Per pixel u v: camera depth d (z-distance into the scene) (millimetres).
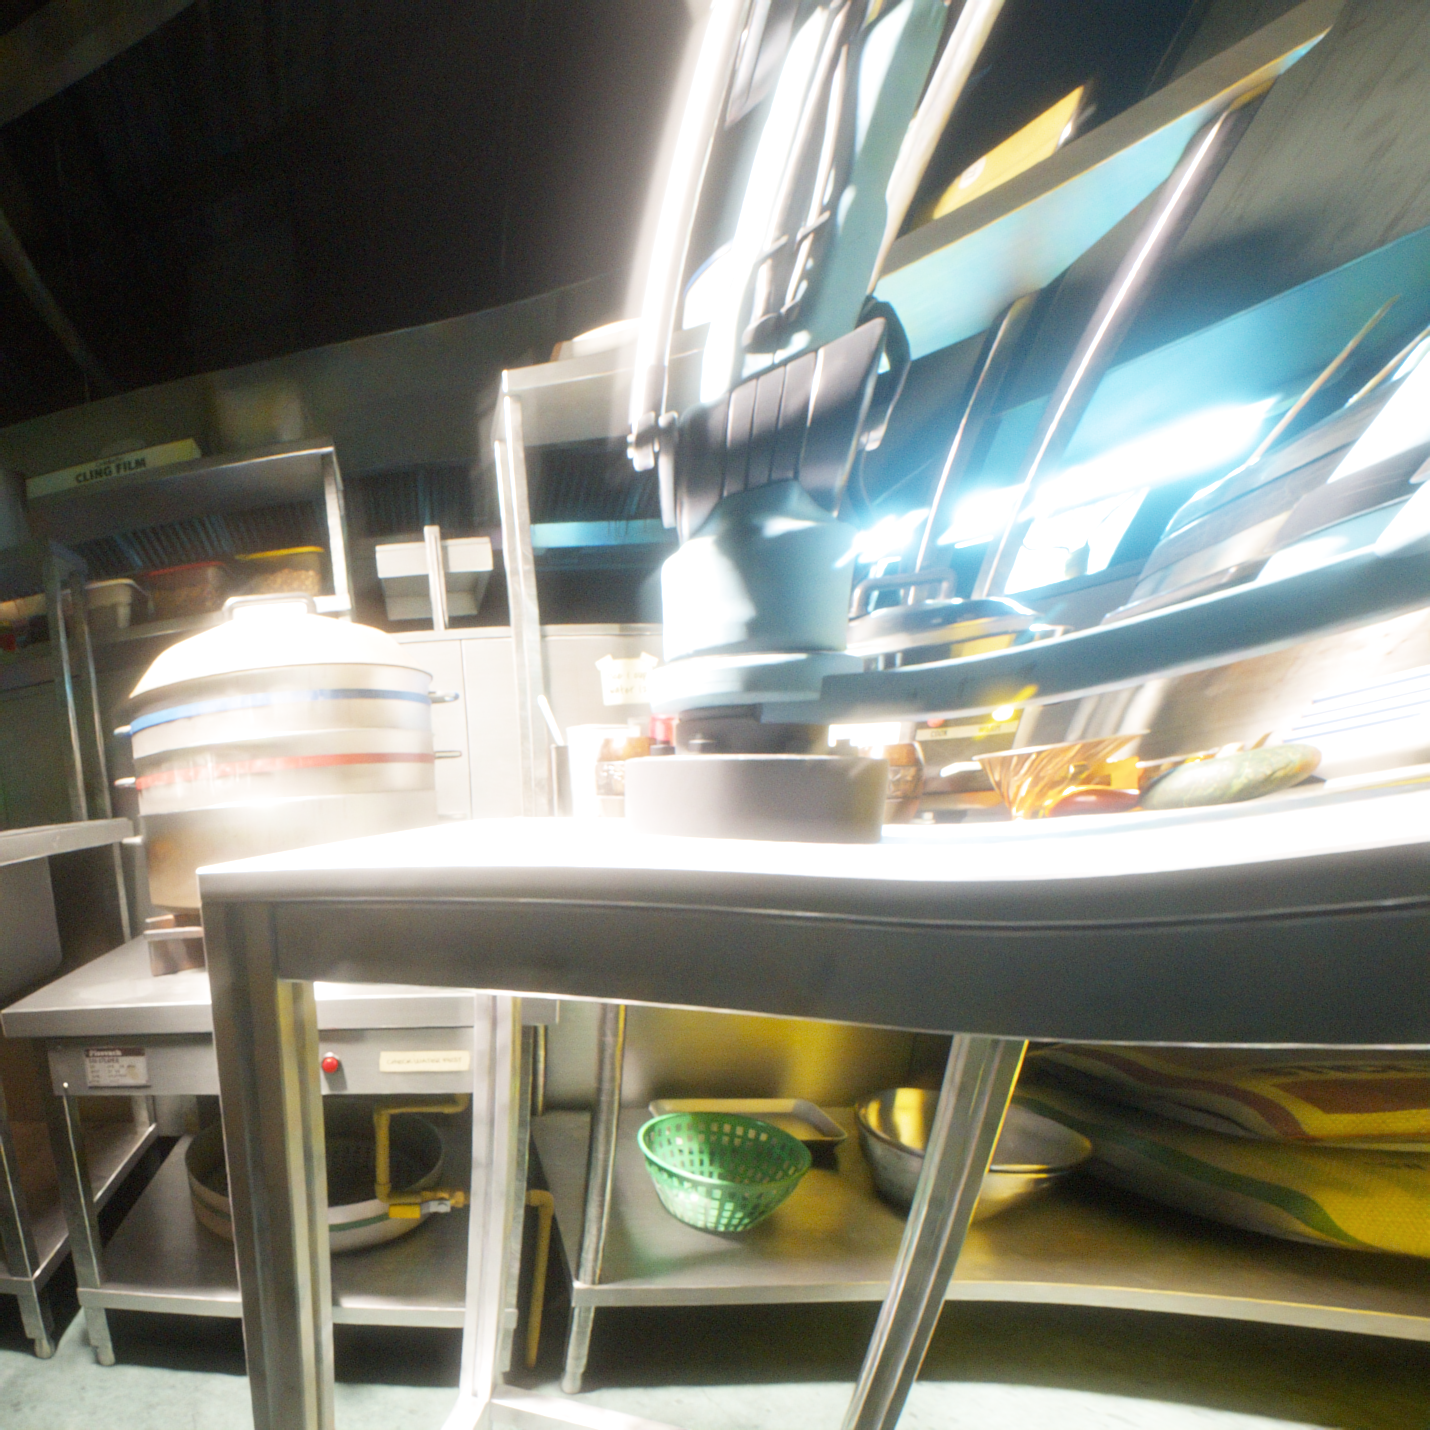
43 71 1519
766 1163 1258
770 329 321
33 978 1419
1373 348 1191
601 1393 1080
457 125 2463
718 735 377
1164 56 953
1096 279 998
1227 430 1234
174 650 1025
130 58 2185
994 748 788
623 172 2740
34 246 2685
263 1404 474
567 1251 1106
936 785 818
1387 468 265
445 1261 1198
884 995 223
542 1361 1171
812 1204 1108
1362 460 269
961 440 993
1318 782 781
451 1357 1215
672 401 1017
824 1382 993
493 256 2971
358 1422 1107
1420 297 1103
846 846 323
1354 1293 799
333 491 1346
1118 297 844
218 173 2465
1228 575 772
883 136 319
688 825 383
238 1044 392
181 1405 1185
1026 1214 979
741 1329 1146
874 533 330
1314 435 766
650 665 1269
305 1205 419
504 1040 770
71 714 1404
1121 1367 928
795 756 334
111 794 1628
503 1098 792
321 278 3016
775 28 362
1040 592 1066
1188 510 847
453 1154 1546
